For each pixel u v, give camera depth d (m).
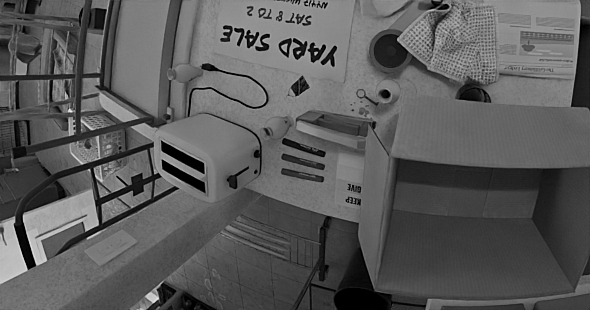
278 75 0.655
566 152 0.385
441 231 0.522
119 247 0.243
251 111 0.637
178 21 0.654
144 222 0.349
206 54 0.660
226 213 0.594
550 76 0.644
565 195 0.475
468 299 0.314
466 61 0.612
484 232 0.526
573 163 0.362
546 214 0.520
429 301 0.543
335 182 0.610
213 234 0.514
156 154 0.431
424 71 0.661
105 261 0.192
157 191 1.194
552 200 0.518
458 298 0.316
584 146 0.396
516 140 0.412
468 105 0.490
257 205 1.228
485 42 0.655
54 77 0.395
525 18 0.667
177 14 0.649
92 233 0.357
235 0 0.683
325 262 1.172
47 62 1.152
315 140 0.629
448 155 0.374
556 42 0.657
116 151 1.139
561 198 0.485
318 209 0.594
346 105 0.645
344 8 0.681
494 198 0.597
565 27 0.664
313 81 0.654
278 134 0.542
